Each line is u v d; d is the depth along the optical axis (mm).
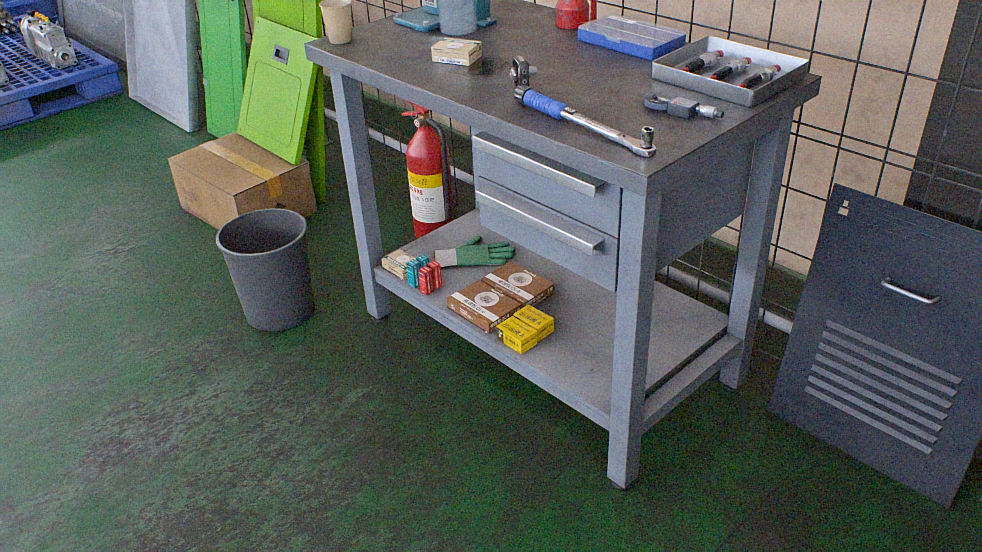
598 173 1415
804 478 1857
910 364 1743
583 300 2115
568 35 1908
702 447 1947
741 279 1908
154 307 2515
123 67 4193
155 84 3769
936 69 1955
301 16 2741
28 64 3931
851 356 1835
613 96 1607
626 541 1741
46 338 2413
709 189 1673
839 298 1817
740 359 2016
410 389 2160
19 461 2014
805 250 2434
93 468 1984
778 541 1724
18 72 3854
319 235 2814
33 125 3705
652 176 1347
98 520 1854
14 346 2389
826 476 1858
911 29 1958
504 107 1589
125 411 2142
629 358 1626
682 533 1751
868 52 2054
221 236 2320
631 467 1812
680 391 1848
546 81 1686
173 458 1998
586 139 1458
